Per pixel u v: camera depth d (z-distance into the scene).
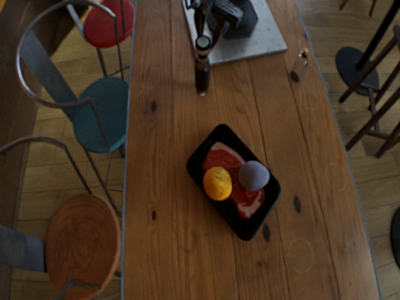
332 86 2.119
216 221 0.602
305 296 0.537
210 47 0.613
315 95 0.755
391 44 1.438
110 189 1.432
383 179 1.784
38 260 0.789
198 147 0.630
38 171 1.754
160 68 0.781
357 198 0.629
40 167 1.767
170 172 0.648
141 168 0.651
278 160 0.667
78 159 1.800
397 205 1.701
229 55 0.790
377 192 1.742
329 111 0.734
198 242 0.582
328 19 2.476
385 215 1.672
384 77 2.198
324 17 2.485
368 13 2.578
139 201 0.617
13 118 1.624
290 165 0.662
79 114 1.056
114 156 1.817
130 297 0.531
